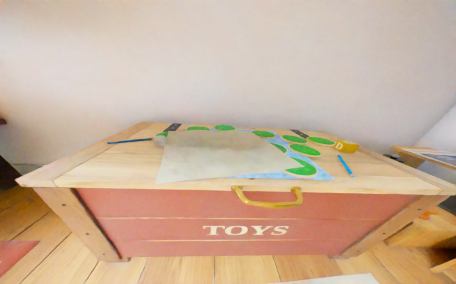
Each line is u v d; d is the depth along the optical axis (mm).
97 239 345
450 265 447
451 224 469
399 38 509
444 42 522
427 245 547
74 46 488
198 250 417
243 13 456
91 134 672
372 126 704
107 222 320
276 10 455
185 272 434
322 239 411
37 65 514
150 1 434
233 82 568
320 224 360
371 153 440
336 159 380
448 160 548
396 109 659
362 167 347
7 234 502
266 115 652
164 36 481
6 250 453
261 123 673
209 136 471
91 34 472
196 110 626
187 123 659
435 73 579
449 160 549
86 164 278
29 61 507
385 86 600
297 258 493
